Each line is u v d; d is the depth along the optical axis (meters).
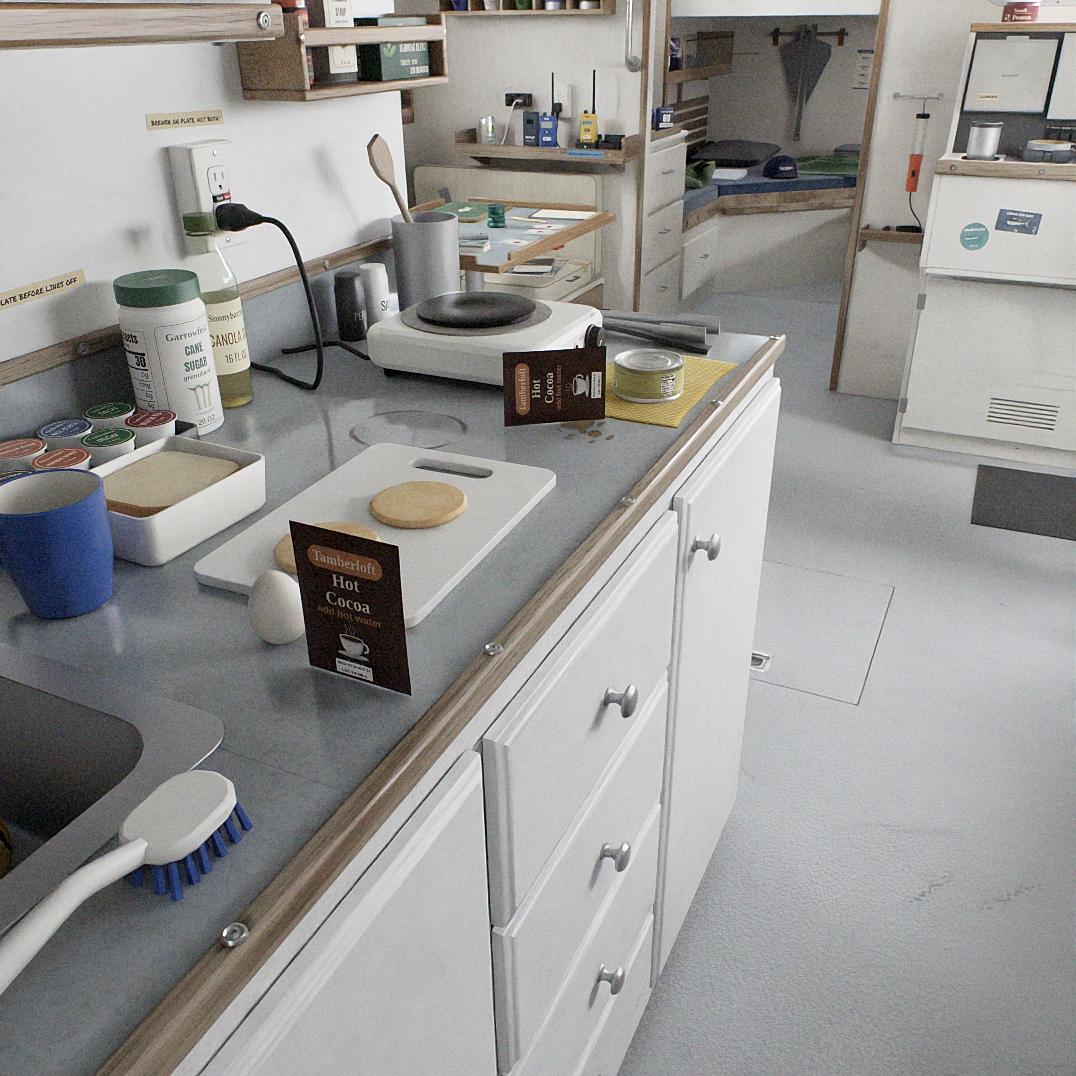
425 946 0.659
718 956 1.562
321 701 0.665
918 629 2.381
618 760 1.014
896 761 1.963
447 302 1.291
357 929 0.574
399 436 1.083
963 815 1.830
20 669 0.698
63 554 0.727
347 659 0.679
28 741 0.711
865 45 5.530
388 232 1.527
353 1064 0.597
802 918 1.626
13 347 0.986
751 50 5.790
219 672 0.696
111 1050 0.442
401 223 1.442
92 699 0.666
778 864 1.730
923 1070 1.391
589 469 0.999
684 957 1.561
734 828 1.807
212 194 1.141
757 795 1.882
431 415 1.139
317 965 0.545
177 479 0.883
